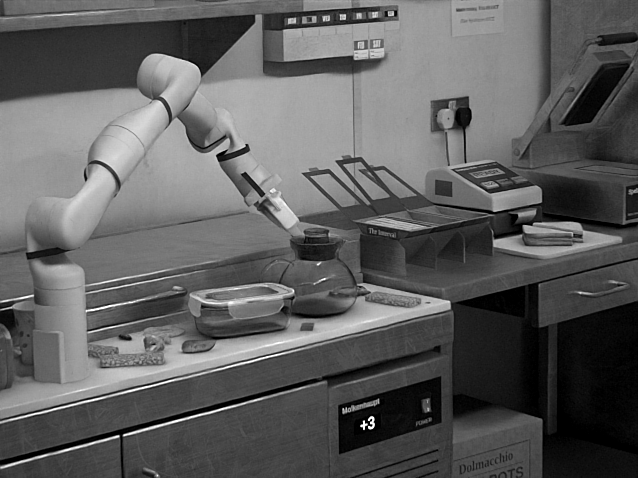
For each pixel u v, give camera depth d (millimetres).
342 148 4304
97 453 2962
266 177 3543
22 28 3307
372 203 3934
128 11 3474
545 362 4771
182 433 3089
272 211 3481
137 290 3339
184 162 3964
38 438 2870
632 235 4132
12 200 3654
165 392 3048
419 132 4489
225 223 3883
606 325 4680
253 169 3533
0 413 2821
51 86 3696
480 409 4183
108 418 2967
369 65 4342
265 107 4118
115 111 3818
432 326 3510
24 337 3087
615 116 4579
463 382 4699
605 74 4326
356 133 4328
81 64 3744
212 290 3339
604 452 4623
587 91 4353
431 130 4514
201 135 3466
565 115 4402
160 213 3930
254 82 4087
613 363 4675
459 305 4658
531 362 4891
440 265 3828
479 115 4643
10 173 3645
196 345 3161
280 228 3808
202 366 3109
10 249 3600
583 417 4777
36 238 2957
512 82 4723
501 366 4802
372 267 3800
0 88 3609
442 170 4232
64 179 3741
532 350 4889
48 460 2893
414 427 3518
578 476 4430
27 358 3095
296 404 3275
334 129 4279
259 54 4090
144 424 3054
